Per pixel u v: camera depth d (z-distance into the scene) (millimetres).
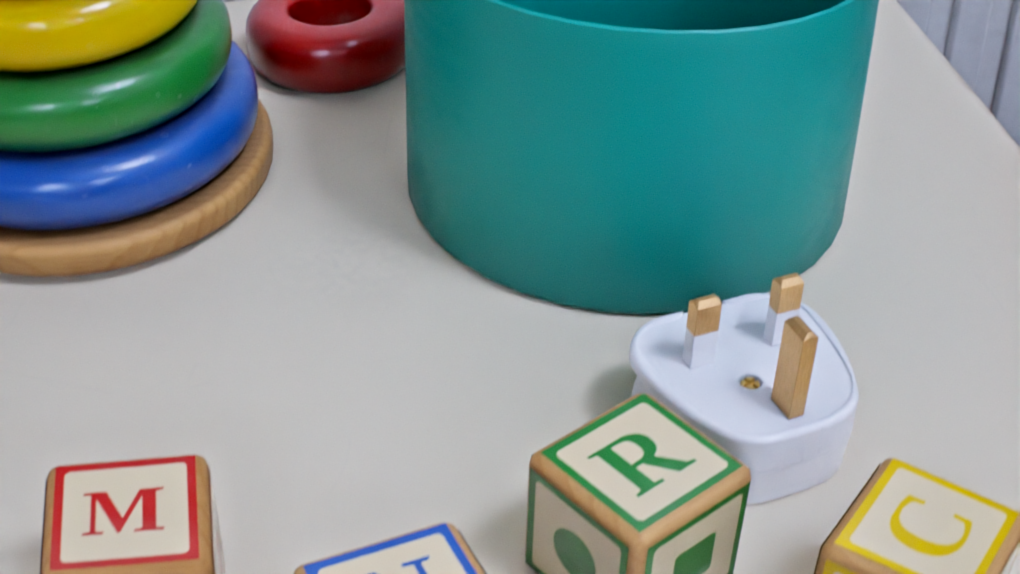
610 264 384
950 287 407
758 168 372
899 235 427
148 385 370
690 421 334
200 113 410
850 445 356
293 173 448
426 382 373
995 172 457
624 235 378
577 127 362
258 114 451
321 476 345
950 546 282
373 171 450
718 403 336
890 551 281
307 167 451
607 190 371
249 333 387
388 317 393
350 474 346
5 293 399
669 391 338
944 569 277
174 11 393
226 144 413
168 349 381
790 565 324
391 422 361
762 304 365
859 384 374
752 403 336
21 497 336
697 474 299
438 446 354
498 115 372
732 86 354
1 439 352
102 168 390
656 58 347
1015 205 442
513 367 378
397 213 432
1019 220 435
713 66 349
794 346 322
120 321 390
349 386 371
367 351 382
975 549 281
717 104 356
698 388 340
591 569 301
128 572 276
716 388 340
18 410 361
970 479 346
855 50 374
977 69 703
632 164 366
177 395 367
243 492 340
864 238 426
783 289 343
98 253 397
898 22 539
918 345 387
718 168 368
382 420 361
